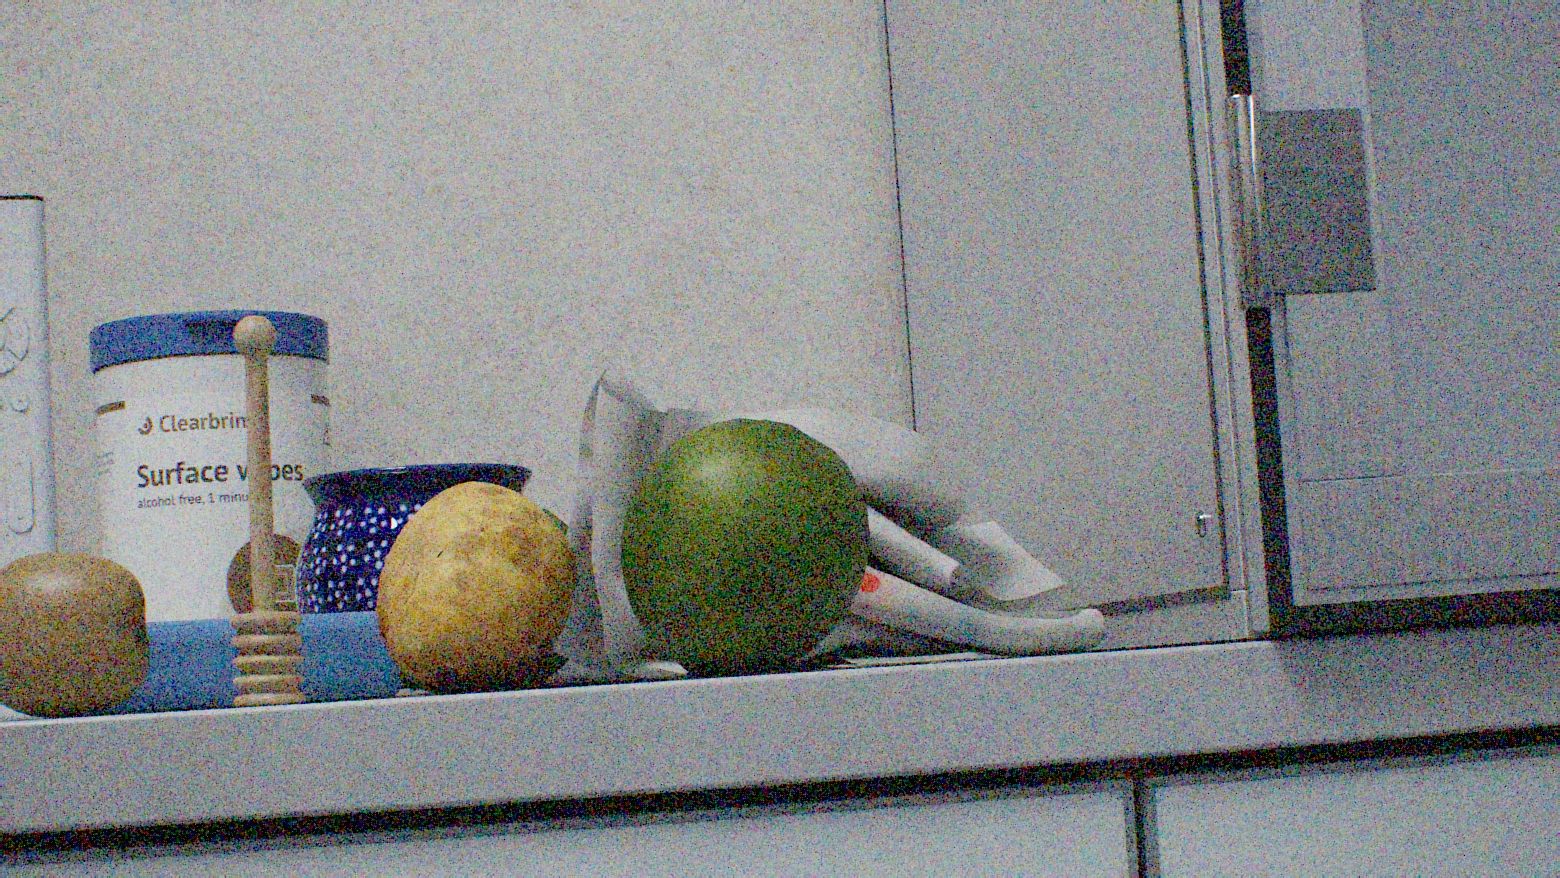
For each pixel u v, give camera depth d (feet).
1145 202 2.644
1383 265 2.346
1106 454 2.872
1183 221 2.508
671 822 2.283
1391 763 2.360
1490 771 2.372
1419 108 2.369
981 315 3.531
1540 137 2.380
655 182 4.240
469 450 4.170
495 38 4.230
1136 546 2.762
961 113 3.588
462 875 2.261
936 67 3.755
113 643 2.368
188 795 2.221
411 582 2.419
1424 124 2.368
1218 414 2.427
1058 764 2.313
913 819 2.309
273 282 4.157
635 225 4.230
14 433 2.784
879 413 4.249
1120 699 2.318
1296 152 2.340
